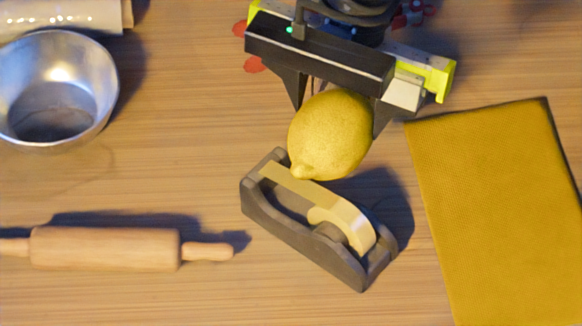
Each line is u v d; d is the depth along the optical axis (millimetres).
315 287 1619
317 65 1405
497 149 1706
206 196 1681
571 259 1630
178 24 1809
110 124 1734
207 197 1680
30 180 1693
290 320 1599
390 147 1713
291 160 1553
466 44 1788
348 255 1589
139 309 1608
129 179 1694
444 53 1782
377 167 1699
